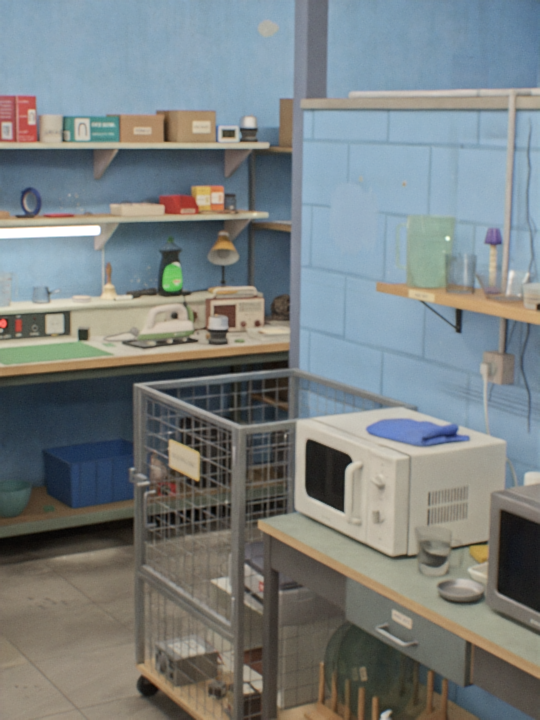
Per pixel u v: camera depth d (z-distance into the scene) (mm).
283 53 6181
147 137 5680
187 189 6039
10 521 5369
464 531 3235
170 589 3879
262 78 6145
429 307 3491
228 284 6227
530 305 3098
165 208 5868
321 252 4115
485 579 2988
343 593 3168
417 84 6595
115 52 5757
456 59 6692
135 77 5823
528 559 2856
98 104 5755
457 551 3225
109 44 5738
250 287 5854
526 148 3277
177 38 5896
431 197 3618
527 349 3329
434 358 3663
